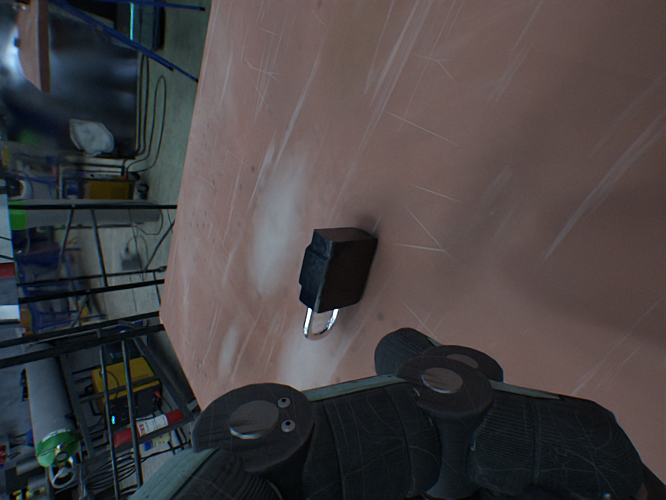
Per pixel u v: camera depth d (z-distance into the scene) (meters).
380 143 0.253
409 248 0.242
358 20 0.258
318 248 0.238
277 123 0.343
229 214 0.433
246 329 0.425
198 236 0.509
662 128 0.145
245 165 0.395
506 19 0.185
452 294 0.221
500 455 0.064
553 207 0.176
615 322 0.162
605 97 0.158
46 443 2.172
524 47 0.180
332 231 0.248
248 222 0.400
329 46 0.283
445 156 0.217
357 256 0.249
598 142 0.161
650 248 0.151
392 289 0.255
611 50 0.155
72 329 1.456
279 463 0.055
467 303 0.214
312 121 0.305
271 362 0.388
